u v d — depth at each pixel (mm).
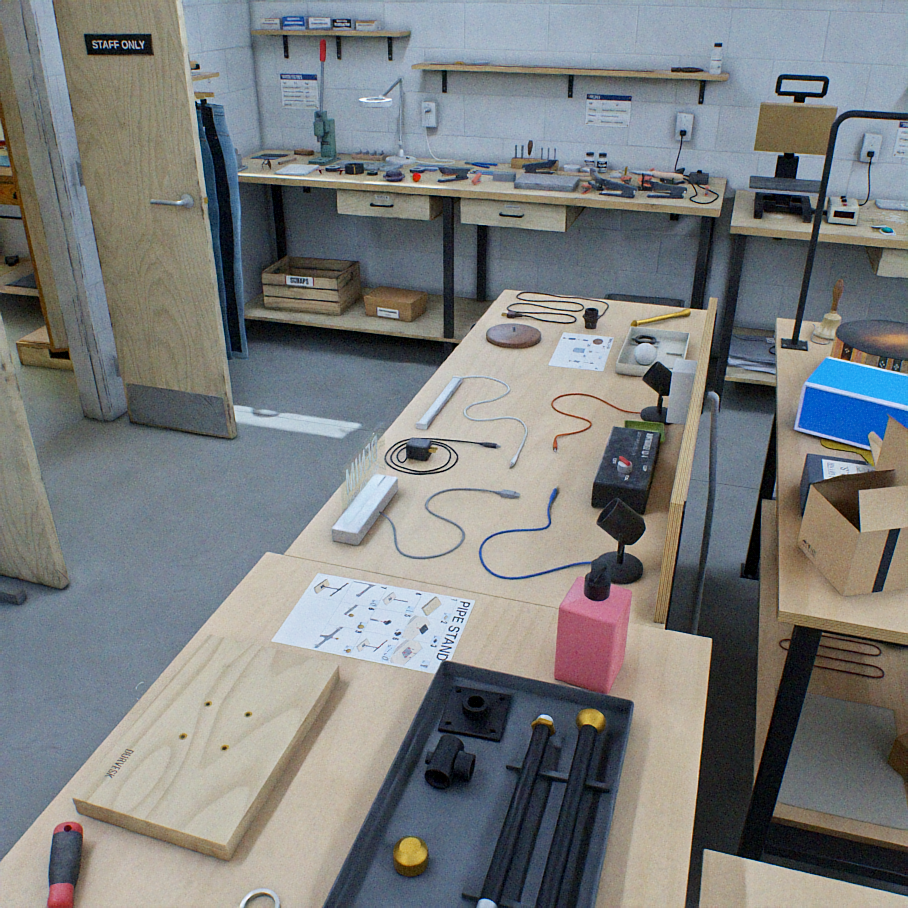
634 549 1541
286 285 4807
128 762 1037
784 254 4185
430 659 1237
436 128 4412
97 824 993
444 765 1028
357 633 1285
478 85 4253
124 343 3656
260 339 4729
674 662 1232
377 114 4469
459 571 1485
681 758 1081
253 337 4755
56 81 3253
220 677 1165
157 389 3715
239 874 939
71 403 4039
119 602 2770
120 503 3283
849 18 3658
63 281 3601
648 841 976
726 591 2823
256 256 4863
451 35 4182
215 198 3504
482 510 1652
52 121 3268
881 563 1403
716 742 2269
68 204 3419
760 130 3639
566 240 4478
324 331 4831
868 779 1785
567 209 3798
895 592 1432
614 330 2467
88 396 3853
